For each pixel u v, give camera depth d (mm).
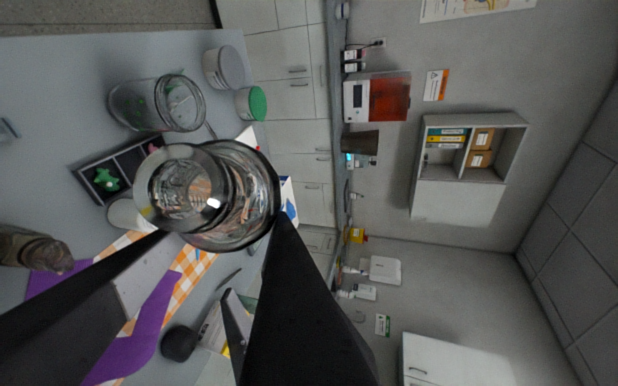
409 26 1784
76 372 66
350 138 1899
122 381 397
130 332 403
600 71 1611
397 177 2531
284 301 64
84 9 982
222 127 590
